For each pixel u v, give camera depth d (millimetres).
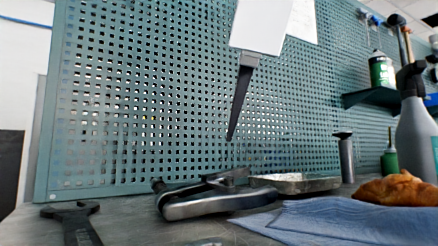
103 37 516
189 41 628
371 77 981
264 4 216
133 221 302
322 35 959
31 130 2723
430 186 327
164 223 292
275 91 801
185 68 635
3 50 2699
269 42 226
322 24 971
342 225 263
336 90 952
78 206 393
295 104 811
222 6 735
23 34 2819
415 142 436
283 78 799
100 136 484
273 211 341
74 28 489
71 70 475
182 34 620
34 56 2843
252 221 293
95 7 538
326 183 489
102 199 454
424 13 3657
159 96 562
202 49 646
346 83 999
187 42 625
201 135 606
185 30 653
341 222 269
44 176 427
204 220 304
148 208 374
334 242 222
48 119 443
